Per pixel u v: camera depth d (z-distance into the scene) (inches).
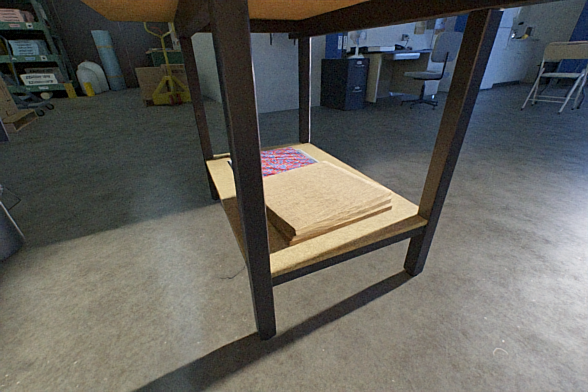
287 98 150.65
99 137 108.22
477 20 22.26
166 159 82.70
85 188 65.32
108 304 34.14
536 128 104.54
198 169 74.66
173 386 25.43
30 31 225.80
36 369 27.14
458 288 35.09
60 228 49.94
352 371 26.24
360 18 34.85
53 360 27.91
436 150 28.66
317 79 155.29
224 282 37.01
